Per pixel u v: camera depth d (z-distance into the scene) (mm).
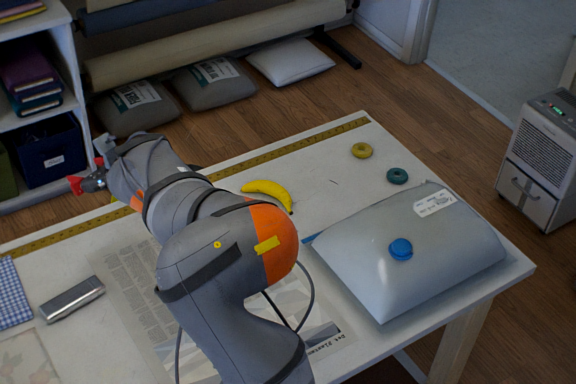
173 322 1621
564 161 2816
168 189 1191
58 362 1528
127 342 1576
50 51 2994
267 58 3815
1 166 2849
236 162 2024
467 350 2079
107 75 3196
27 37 2868
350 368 1557
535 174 2987
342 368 1556
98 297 1660
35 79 2685
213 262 989
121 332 1594
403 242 1642
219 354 1020
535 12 4564
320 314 1658
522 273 1778
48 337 1573
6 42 2834
